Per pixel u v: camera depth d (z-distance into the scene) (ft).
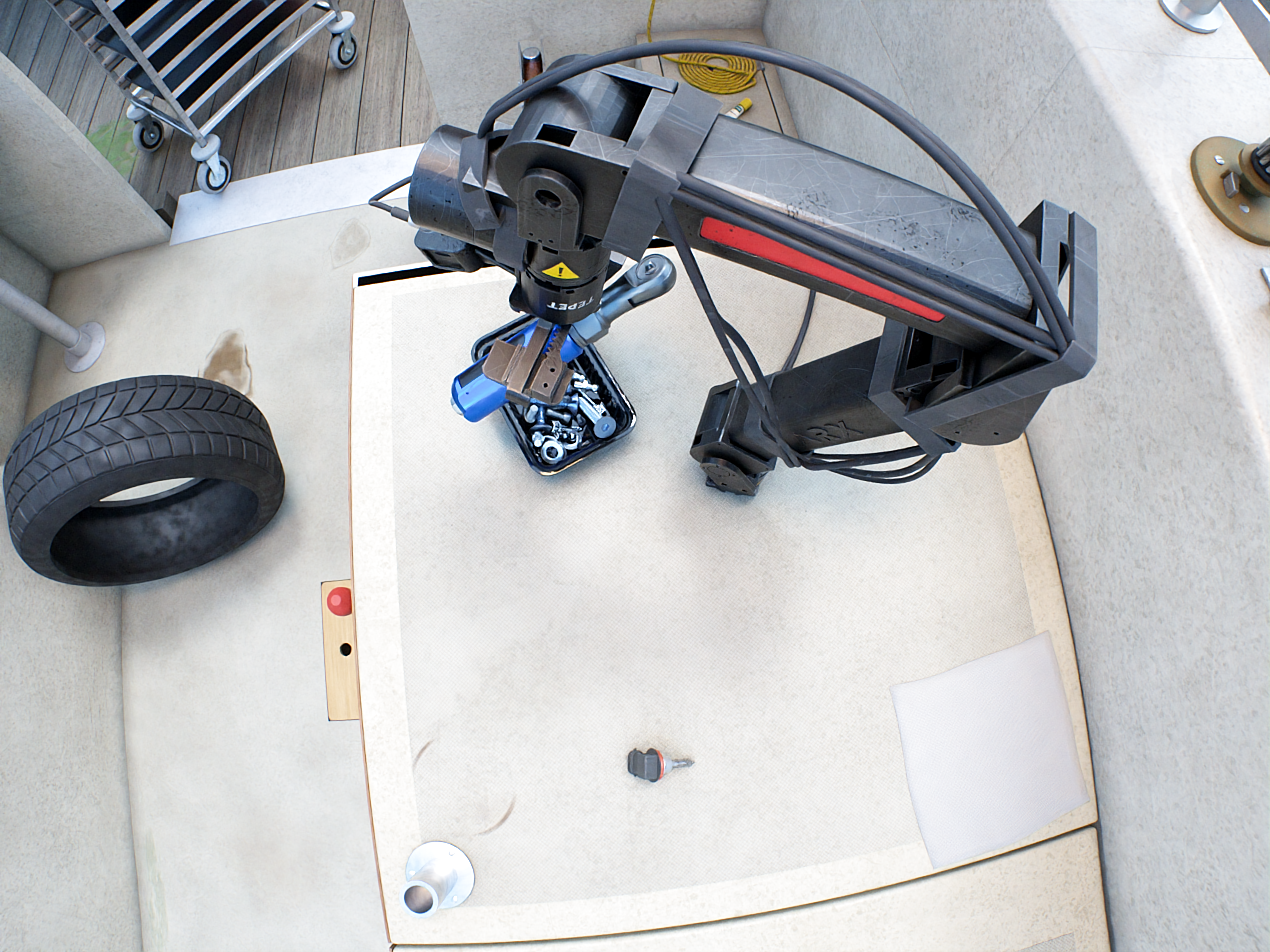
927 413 1.152
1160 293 1.553
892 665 2.085
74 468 3.132
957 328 0.978
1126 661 1.821
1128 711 1.805
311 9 6.796
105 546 4.429
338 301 5.615
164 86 4.712
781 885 1.891
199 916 4.144
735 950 1.830
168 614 4.831
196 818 4.375
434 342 2.400
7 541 3.649
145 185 6.068
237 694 4.671
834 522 2.220
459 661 2.087
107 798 4.131
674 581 2.164
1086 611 2.030
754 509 2.232
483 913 1.860
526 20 4.327
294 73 6.464
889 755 2.003
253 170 6.067
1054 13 1.707
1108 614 1.912
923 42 2.520
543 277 1.277
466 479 2.256
